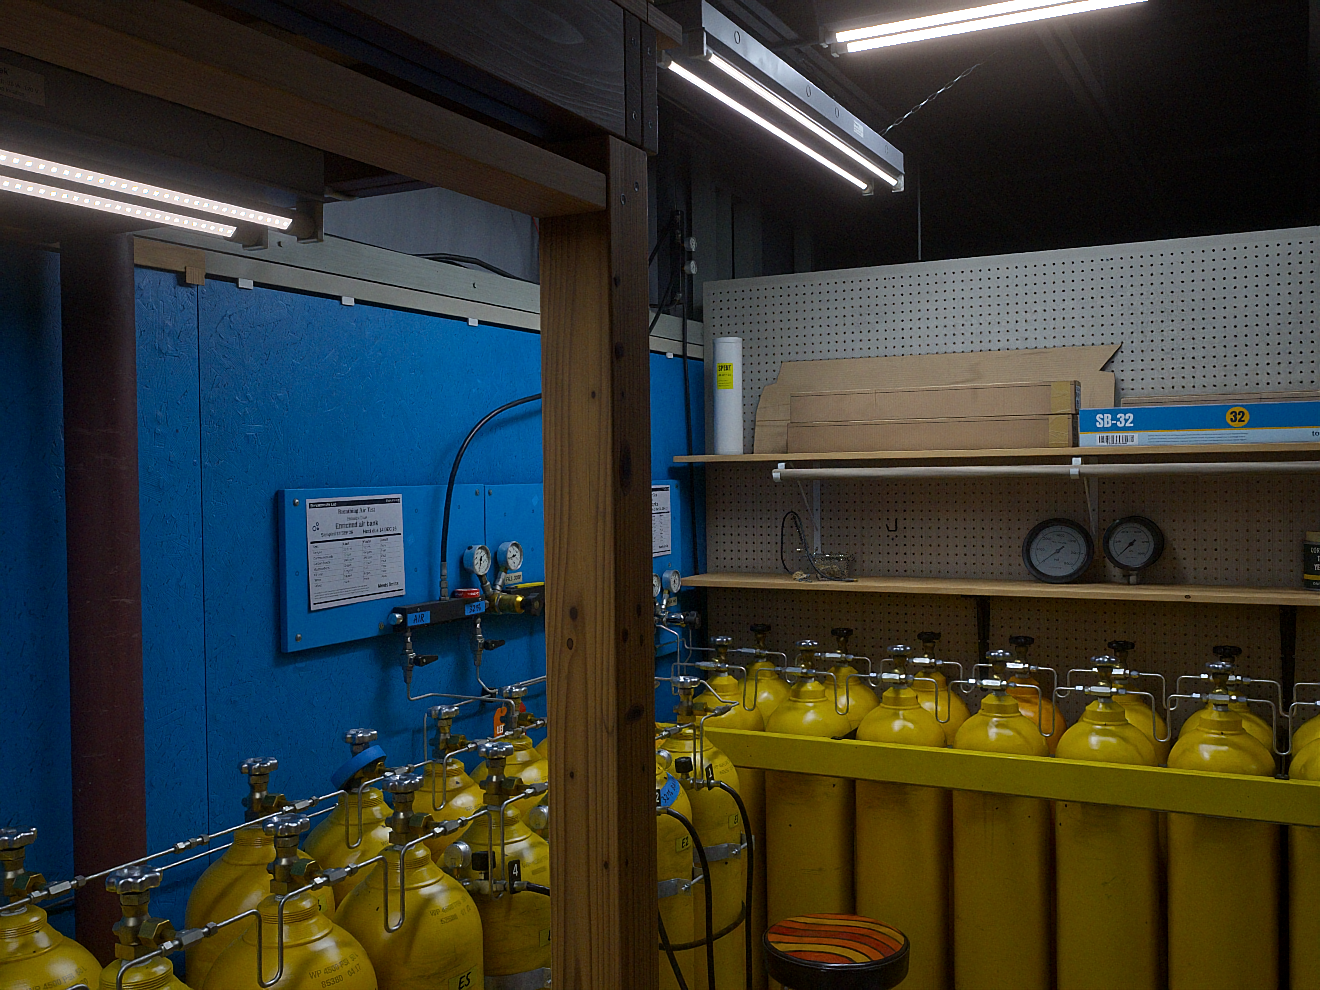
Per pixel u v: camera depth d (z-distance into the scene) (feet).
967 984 10.067
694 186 13.709
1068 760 9.533
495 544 9.506
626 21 4.364
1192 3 12.545
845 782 10.736
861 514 12.234
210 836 6.029
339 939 5.530
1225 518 10.741
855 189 19.211
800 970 9.214
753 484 12.753
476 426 9.058
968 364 11.675
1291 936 9.164
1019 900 9.860
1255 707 10.665
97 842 6.043
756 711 11.234
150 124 3.737
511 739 8.772
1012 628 11.589
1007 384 10.745
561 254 4.339
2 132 3.457
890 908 10.284
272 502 7.537
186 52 2.646
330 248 7.997
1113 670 10.399
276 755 7.555
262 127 3.177
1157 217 18.044
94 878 5.452
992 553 11.658
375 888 6.114
